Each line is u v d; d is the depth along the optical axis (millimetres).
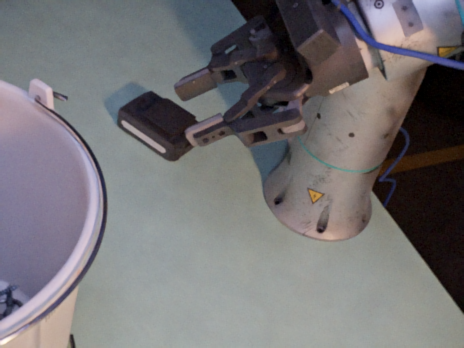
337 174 894
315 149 888
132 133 1026
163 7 1297
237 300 862
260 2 2987
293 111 591
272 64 631
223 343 815
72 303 590
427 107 2673
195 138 625
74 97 1071
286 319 856
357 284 916
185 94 670
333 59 595
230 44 664
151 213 935
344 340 850
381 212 1021
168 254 892
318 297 889
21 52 1124
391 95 806
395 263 955
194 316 834
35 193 694
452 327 896
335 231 955
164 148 998
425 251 2132
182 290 857
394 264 954
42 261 742
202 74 657
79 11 1236
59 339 592
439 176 2396
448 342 878
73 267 509
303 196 938
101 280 845
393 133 868
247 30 664
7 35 1148
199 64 1193
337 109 835
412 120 2595
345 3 598
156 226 921
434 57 576
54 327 555
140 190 961
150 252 889
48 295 489
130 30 1225
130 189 959
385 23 574
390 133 861
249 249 923
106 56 1159
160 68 1164
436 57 576
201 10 1315
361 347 848
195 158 1027
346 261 941
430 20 571
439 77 2570
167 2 1312
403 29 574
